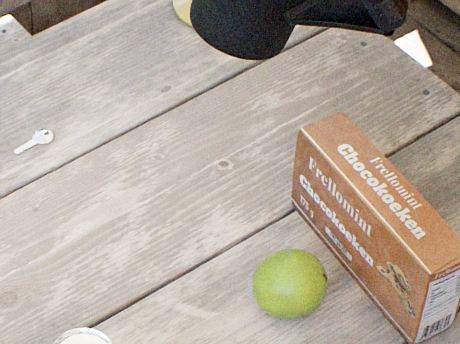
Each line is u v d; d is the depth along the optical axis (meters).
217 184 1.402
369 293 1.291
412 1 2.718
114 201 1.394
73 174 1.421
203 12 0.989
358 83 1.487
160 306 1.305
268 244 1.346
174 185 1.404
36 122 1.473
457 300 1.234
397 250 1.206
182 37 1.548
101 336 1.134
